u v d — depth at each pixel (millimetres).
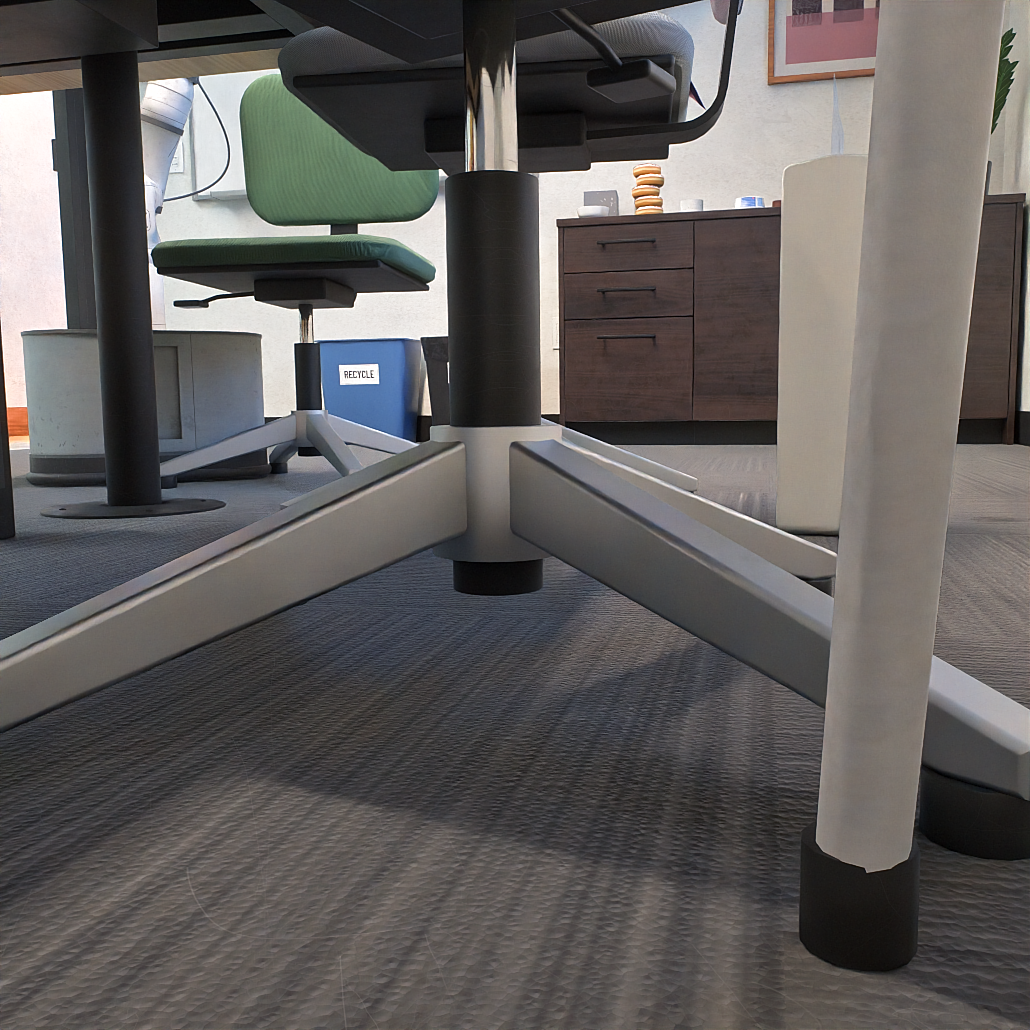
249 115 2190
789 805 385
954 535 1118
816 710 501
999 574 873
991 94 213
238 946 290
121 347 1461
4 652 405
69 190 3933
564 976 273
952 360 229
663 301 3282
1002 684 542
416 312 3894
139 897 320
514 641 654
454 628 693
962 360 231
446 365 3597
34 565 995
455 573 557
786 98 3500
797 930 295
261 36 1457
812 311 1097
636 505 468
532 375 540
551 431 538
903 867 271
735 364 3253
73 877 334
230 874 335
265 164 2207
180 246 1770
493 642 652
